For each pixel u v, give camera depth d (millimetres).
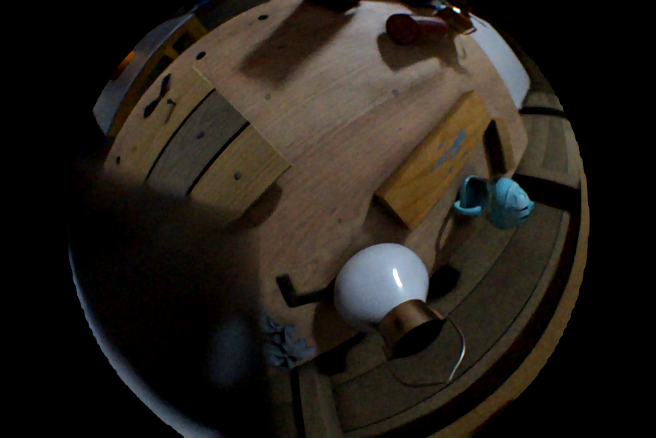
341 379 290
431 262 306
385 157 245
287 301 272
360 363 305
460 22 113
